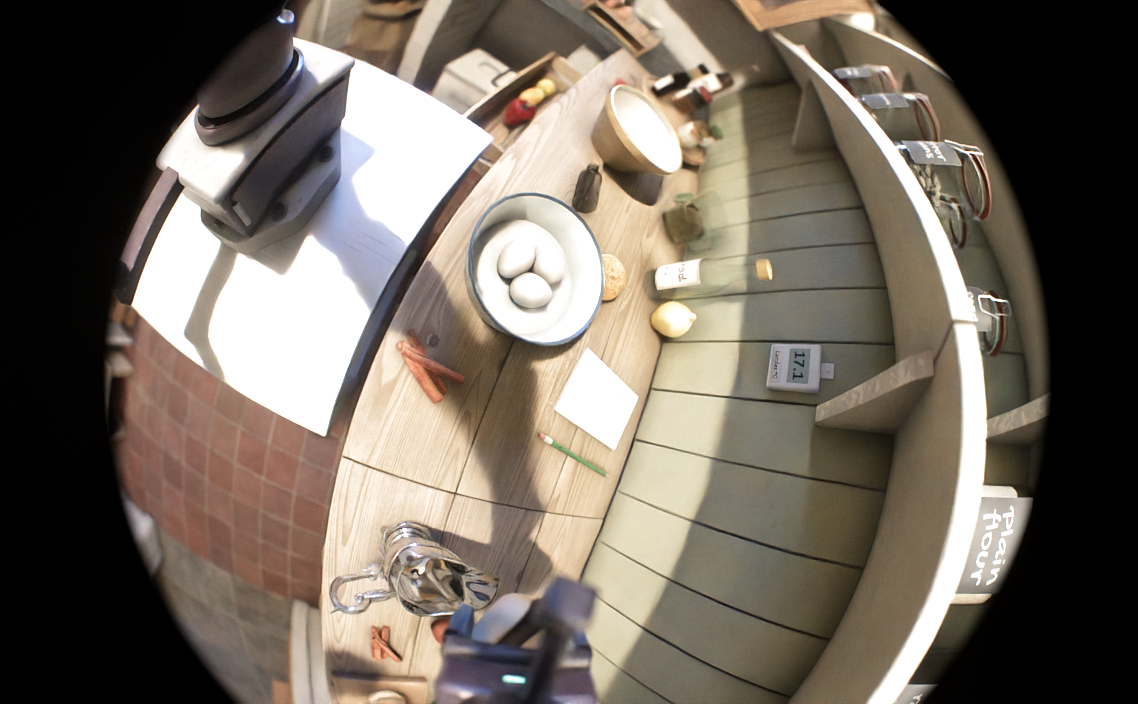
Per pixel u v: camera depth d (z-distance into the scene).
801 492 0.290
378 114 0.264
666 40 0.632
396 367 0.285
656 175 0.564
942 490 0.063
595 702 0.093
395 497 0.282
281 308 0.235
